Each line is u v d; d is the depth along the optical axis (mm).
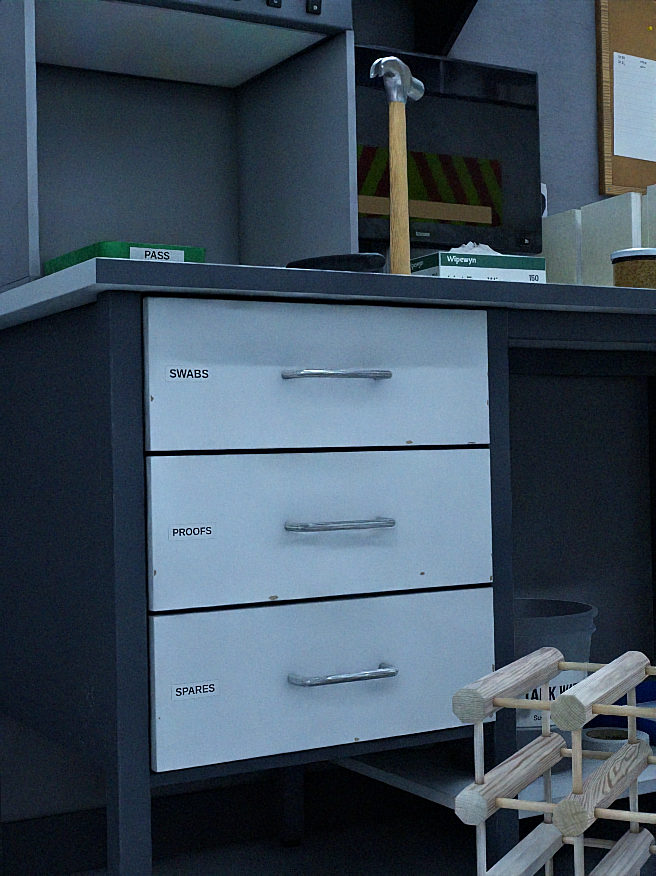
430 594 1696
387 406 1669
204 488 1539
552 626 1982
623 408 2778
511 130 2405
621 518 2769
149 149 2180
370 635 1649
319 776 2385
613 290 1821
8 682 1939
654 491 2740
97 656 1619
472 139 2360
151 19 1868
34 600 1830
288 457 1596
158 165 2187
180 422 1526
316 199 2025
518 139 2412
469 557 1728
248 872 2140
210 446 1544
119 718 1491
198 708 1529
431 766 2081
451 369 1720
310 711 1604
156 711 1503
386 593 1923
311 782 2376
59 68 2105
